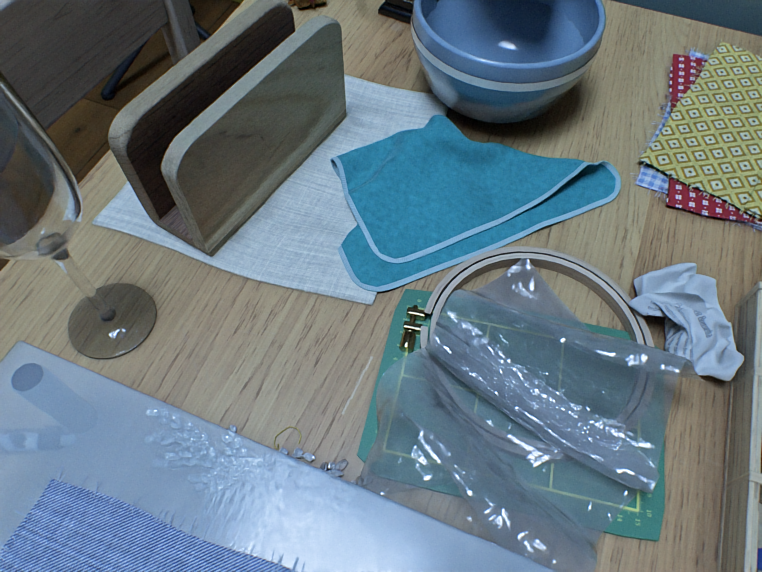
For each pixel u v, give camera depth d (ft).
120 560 0.841
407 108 1.678
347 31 1.868
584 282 1.379
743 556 0.997
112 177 1.543
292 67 1.321
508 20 1.738
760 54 1.798
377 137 1.619
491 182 1.535
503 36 1.759
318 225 1.457
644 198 1.524
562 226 1.475
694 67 1.770
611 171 1.526
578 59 1.404
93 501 0.884
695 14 1.982
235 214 1.402
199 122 1.178
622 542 1.094
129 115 1.198
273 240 1.432
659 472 1.154
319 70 1.423
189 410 1.218
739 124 1.634
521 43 1.749
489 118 1.551
